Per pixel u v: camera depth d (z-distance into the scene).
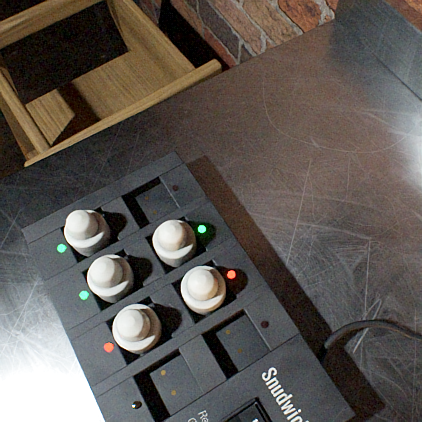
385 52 0.508
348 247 0.422
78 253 0.406
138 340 0.338
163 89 0.775
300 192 0.450
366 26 0.514
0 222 0.447
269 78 0.519
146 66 1.023
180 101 0.509
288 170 0.463
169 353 0.350
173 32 1.247
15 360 0.386
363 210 0.439
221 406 0.332
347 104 0.498
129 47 1.056
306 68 0.524
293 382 0.337
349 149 0.471
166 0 1.161
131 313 0.332
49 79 1.744
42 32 1.863
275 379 0.338
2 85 0.803
